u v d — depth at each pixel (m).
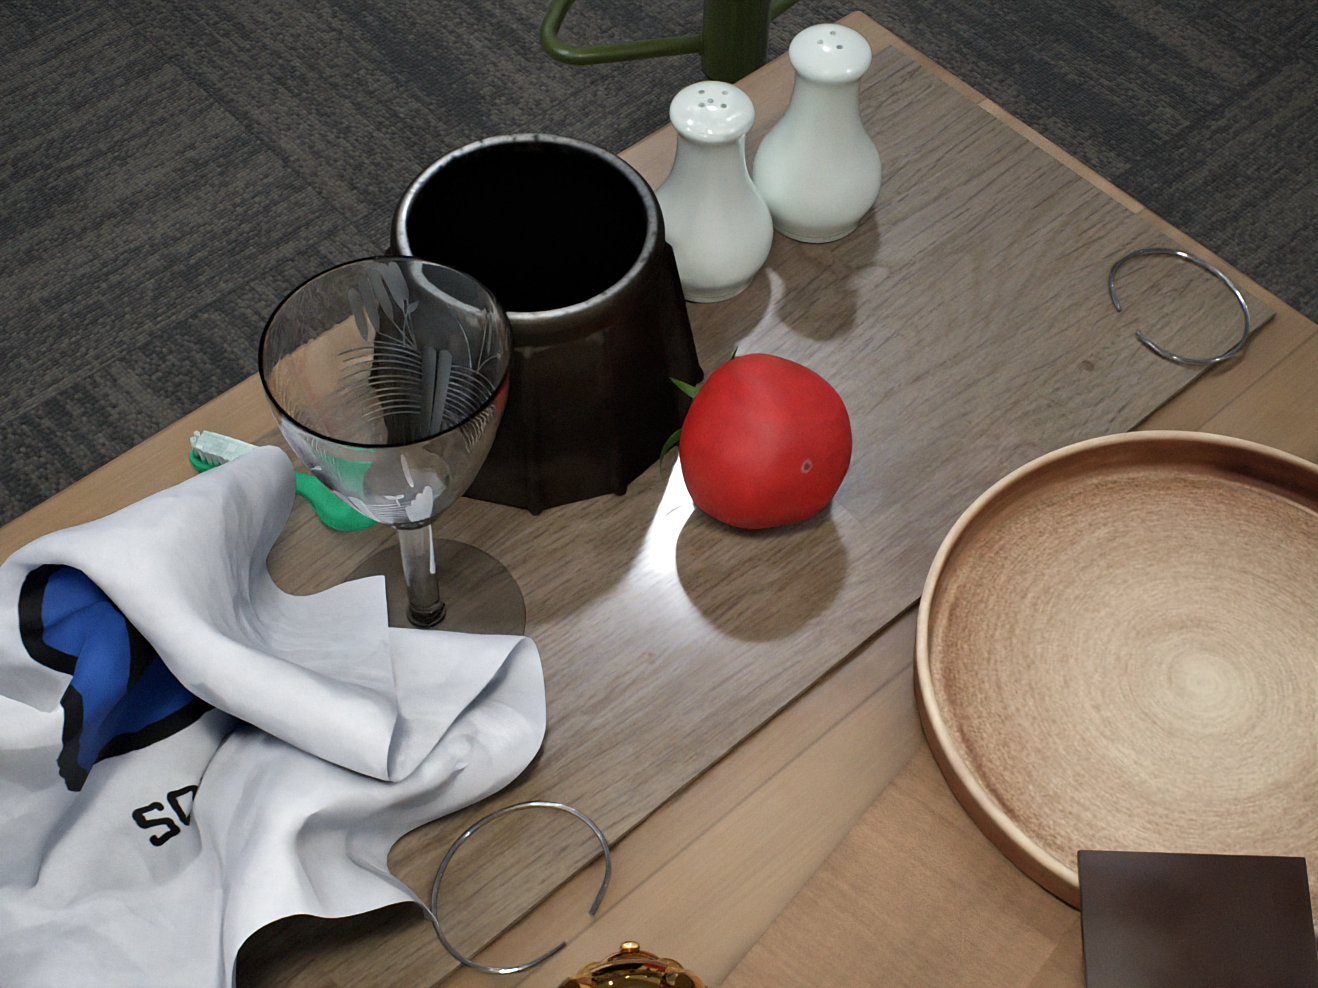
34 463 1.874
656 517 0.708
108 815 0.630
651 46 1.646
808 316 0.769
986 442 0.731
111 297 2.005
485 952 0.609
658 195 0.752
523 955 0.609
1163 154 2.158
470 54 2.241
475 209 0.717
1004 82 2.226
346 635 0.649
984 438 0.732
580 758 0.647
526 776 0.643
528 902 0.616
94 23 2.264
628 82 2.217
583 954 0.609
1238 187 2.128
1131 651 0.666
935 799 0.639
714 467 0.665
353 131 2.161
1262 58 2.258
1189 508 0.704
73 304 1.999
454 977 0.604
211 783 0.609
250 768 0.592
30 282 2.016
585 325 0.654
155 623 0.568
